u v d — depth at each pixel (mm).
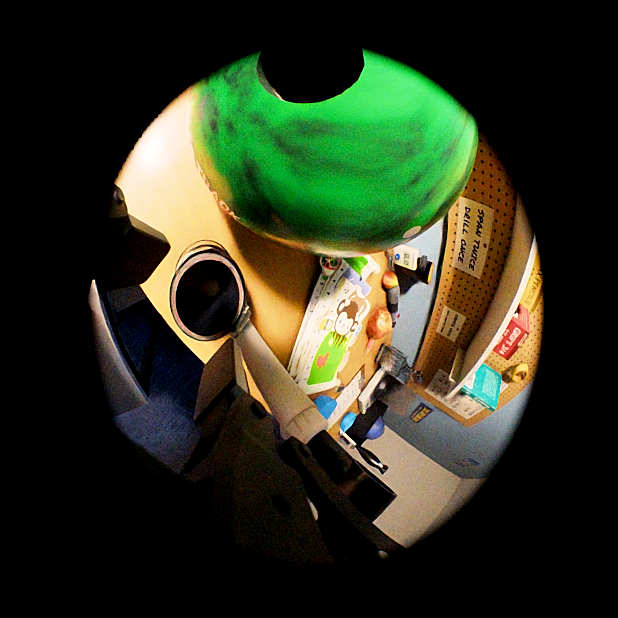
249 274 216
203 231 152
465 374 353
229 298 161
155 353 720
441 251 402
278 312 273
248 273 214
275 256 234
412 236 74
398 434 1922
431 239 411
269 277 240
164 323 743
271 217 62
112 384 103
